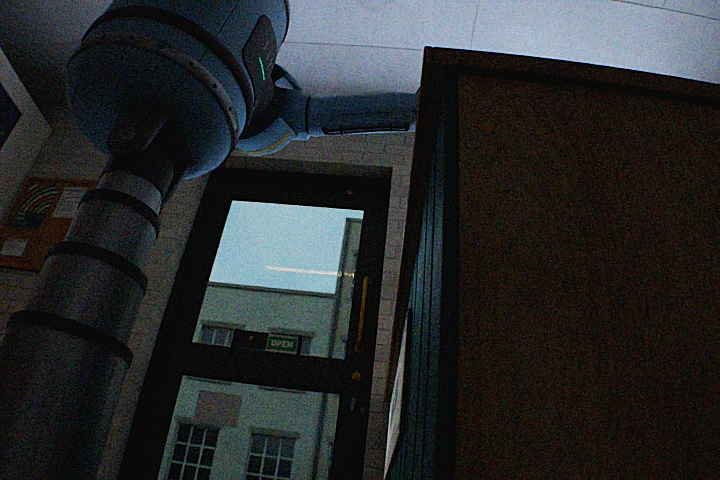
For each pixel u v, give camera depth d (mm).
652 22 2189
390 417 1405
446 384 421
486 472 377
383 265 2410
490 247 488
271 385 2276
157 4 724
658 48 2304
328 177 2841
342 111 1094
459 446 388
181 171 812
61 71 2819
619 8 2160
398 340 1434
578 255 483
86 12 2449
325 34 2498
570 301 457
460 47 2482
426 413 493
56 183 2675
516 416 400
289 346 2373
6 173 2553
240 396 2253
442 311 458
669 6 2100
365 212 2785
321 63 2659
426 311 604
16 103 2561
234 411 2215
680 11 2112
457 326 450
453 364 430
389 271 2392
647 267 476
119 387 582
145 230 668
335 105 1097
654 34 2242
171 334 2393
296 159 2768
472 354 430
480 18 2322
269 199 2841
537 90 613
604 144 565
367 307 2478
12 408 471
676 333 437
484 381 417
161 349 2319
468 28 2380
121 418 2002
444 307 460
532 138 568
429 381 496
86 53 694
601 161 550
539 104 599
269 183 2895
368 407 2155
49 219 2540
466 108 593
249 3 831
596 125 582
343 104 1097
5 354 507
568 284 466
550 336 438
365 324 2430
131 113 722
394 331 1374
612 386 412
